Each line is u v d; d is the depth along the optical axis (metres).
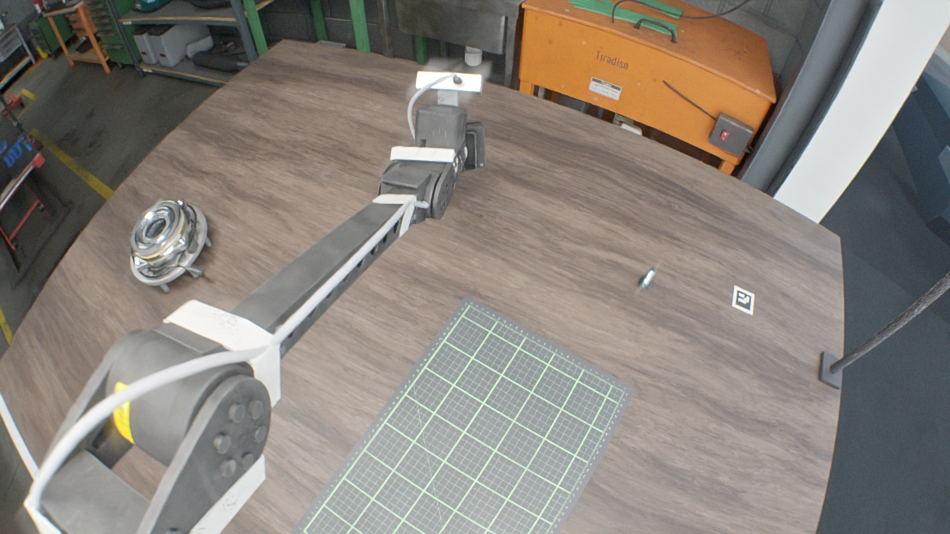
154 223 0.673
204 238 0.702
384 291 0.713
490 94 0.983
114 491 0.137
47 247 1.829
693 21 1.197
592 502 0.545
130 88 2.663
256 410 0.198
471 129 0.644
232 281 0.720
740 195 0.841
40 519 0.105
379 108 0.956
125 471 0.528
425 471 0.567
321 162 0.866
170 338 0.190
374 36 2.204
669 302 0.705
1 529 0.951
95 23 2.356
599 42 1.157
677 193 0.834
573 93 1.356
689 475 0.556
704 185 0.850
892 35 0.544
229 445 0.181
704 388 0.626
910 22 0.483
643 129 1.929
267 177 0.848
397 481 0.559
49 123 2.601
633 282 0.725
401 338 0.671
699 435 0.587
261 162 0.872
